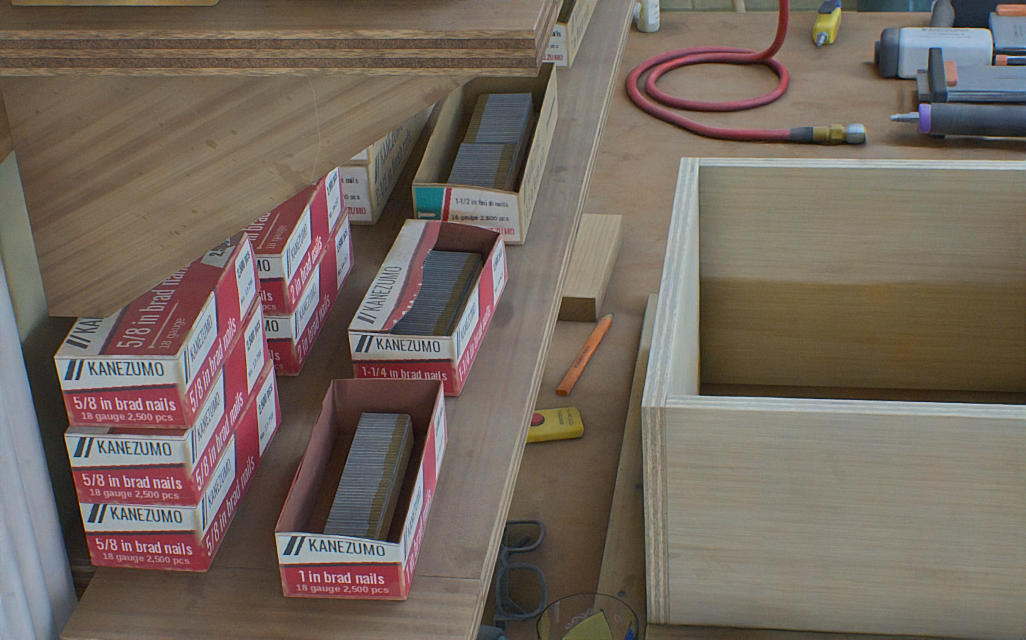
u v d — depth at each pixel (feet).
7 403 2.711
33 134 2.641
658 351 4.880
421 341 3.288
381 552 2.789
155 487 2.845
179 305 2.885
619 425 6.066
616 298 6.805
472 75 2.236
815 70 8.559
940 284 5.937
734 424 4.640
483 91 4.383
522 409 3.284
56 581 2.885
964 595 4.796
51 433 2.987
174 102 2.580
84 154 2.644
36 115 2.624
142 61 2.294
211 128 2.592
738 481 4.724
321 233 3.551
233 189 2.636
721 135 7.935
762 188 5.863
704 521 4.804
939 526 4.700
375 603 2.831
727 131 7.923
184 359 2.773
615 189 7.597
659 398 4.680
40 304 2.933
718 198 5.904
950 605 4.819
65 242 2.725
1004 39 8.435
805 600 4.883
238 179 2.626
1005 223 5.795
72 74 2.318
